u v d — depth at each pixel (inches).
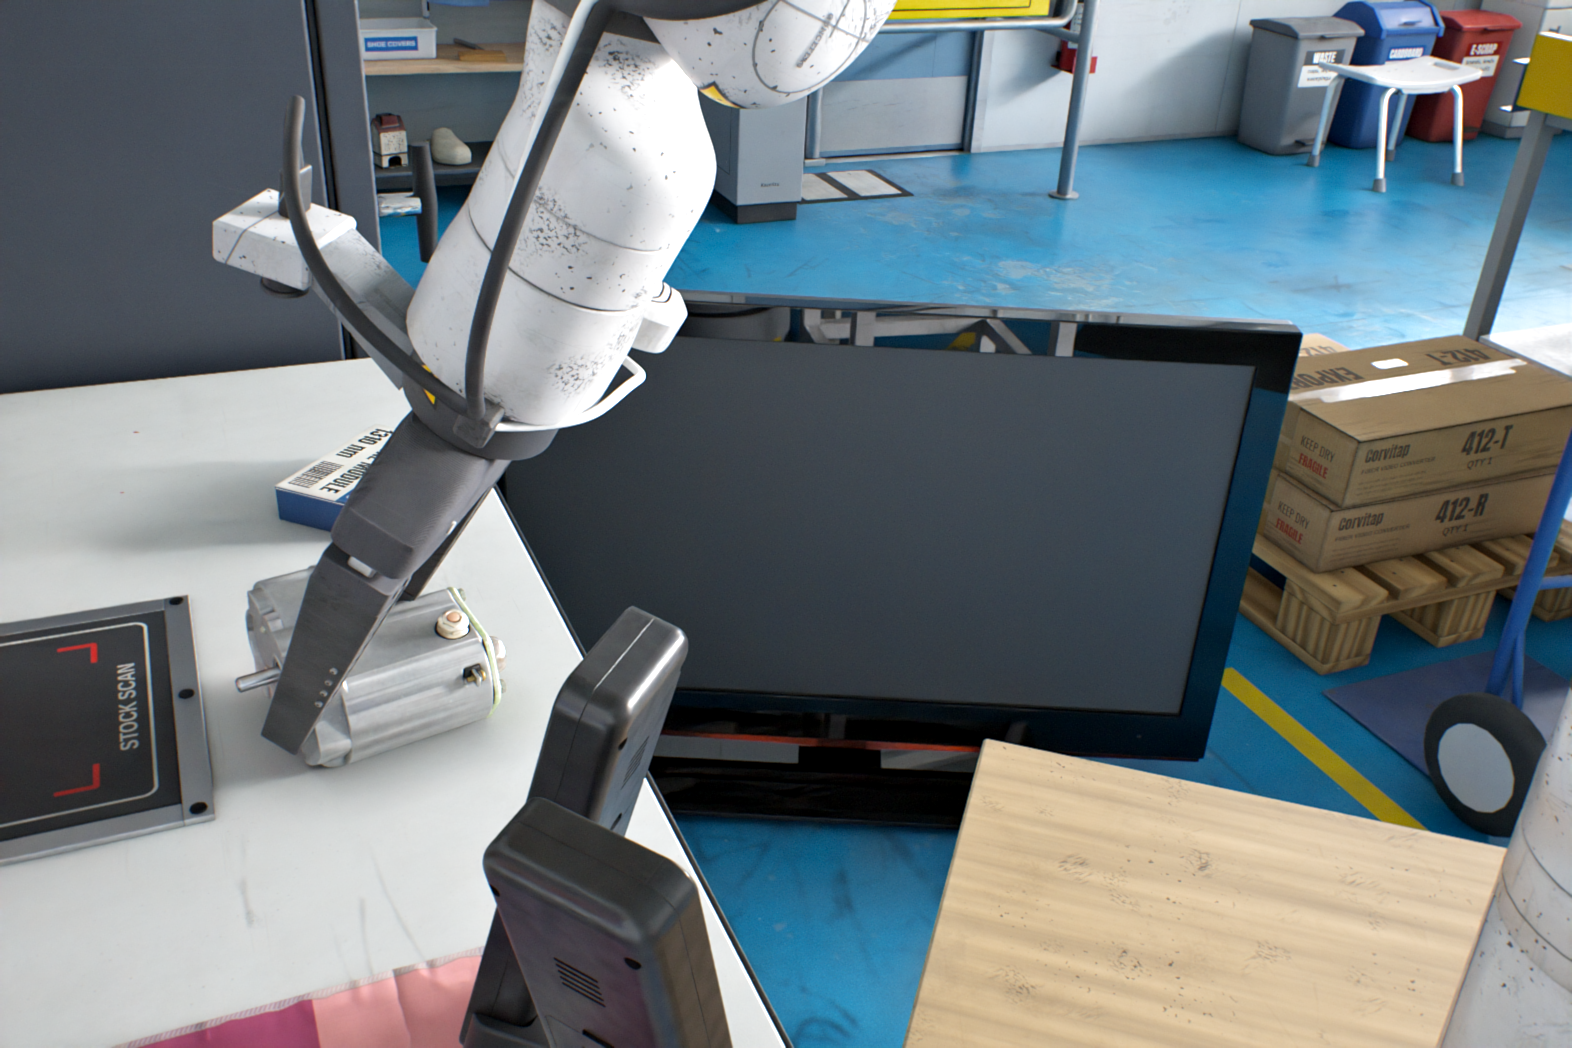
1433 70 205.13
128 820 23.28
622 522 74.33
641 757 17.27
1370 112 219.41
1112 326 68.36
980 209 184.00
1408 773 84.28
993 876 26.94
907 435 71.61
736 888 72.98
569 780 16.01
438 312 19.01
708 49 15.65
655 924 12.83
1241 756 84.85
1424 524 94.96
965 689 78.87
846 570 75.42
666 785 78.62
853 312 68.29
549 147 15.71
